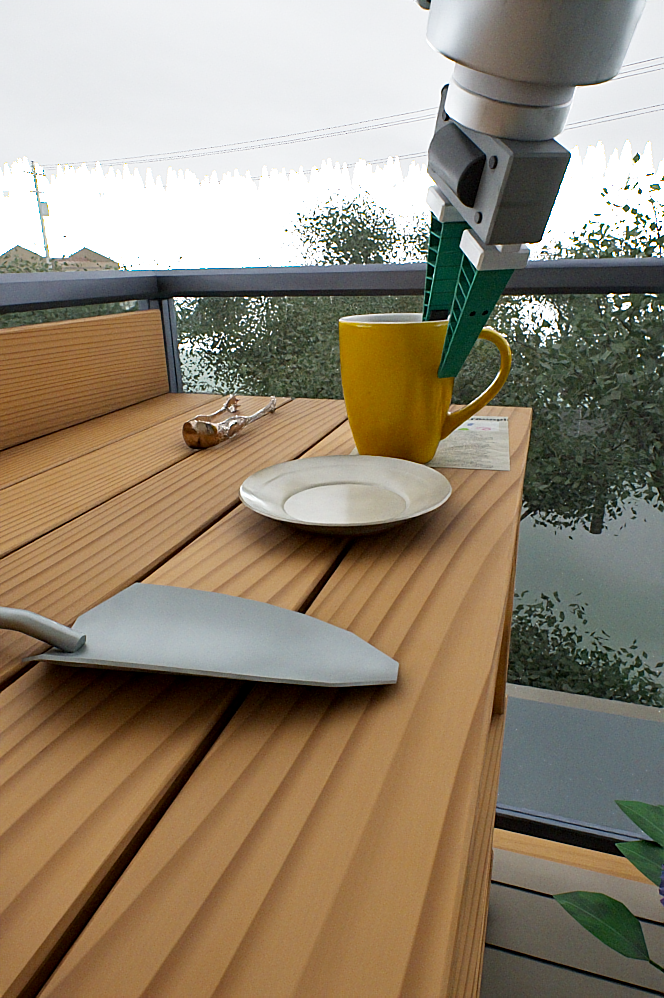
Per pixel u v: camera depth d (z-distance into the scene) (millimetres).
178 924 152
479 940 510
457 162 342
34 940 150
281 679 217
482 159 334
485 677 240
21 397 573
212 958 145
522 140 323
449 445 541
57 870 167
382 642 264
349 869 165
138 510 414
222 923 152
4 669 252
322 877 163
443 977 140
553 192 333
